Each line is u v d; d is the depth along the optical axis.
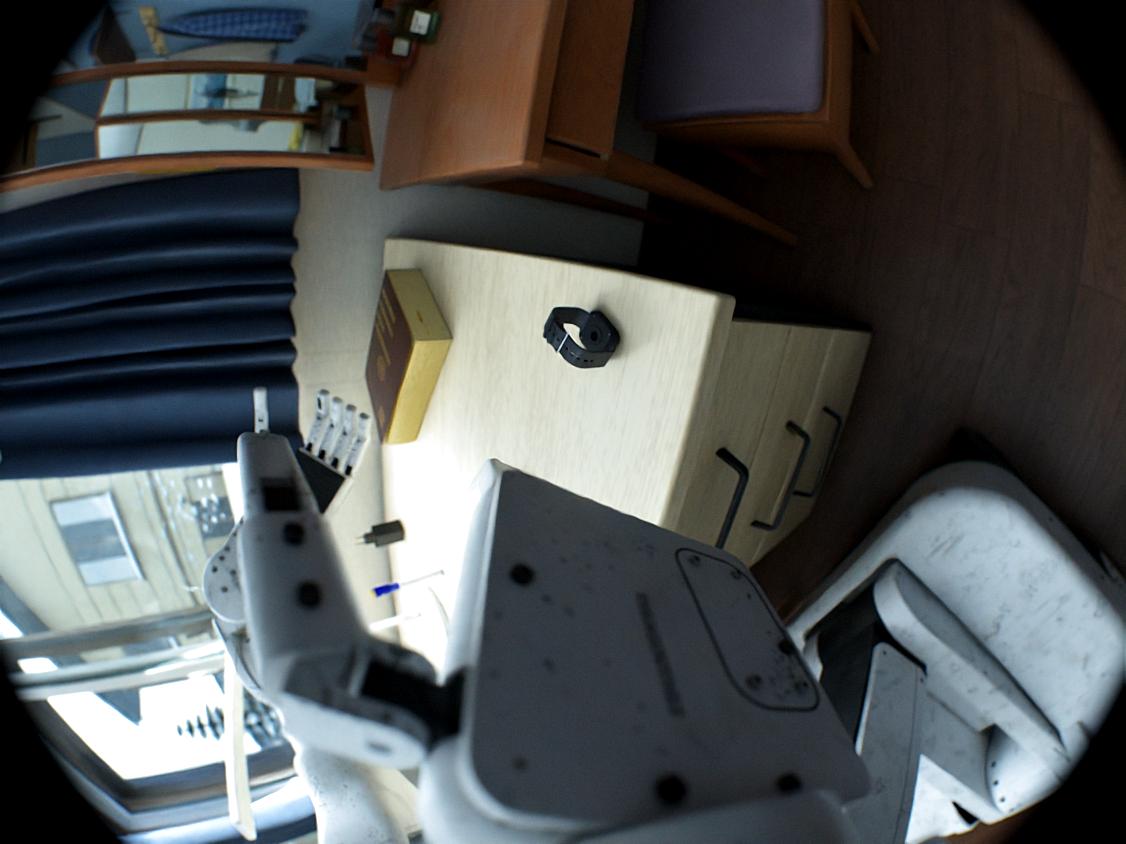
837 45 0.411
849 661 0.401
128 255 0.361
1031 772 0.244
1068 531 0.333
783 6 0.369
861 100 0.640
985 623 0.345
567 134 0.381
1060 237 0.410
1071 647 0.244
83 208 0.300
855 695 0.336
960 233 0.566
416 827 0.256
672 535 0.117
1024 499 0.348
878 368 0.744
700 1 0.451
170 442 0.467
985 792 0.292
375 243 0.688
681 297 0.269
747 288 0.946
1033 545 0.304
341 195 0.616
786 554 0.946
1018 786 0.250
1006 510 0.335
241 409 0.547
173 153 0.308
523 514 0.091
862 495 0.795
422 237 0.739
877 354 0.741
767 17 0.391
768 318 0.413
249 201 0.461
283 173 0.497
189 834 0.580
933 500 0.412
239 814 0.284
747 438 0.434
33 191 0.263
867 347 0.700
